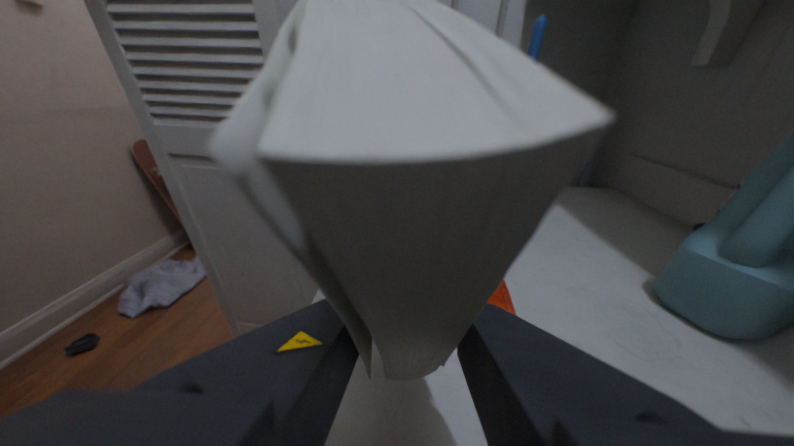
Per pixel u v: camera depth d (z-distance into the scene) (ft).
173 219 5.901
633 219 1.646
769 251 0.699
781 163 0.761
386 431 0.571
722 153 1.485
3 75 3.356
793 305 0.708
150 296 4.375
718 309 0.797
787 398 0.669
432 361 0.371
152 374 3.428
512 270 1.116
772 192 0.690
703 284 0.818
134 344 3.809
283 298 3.259
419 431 0.573
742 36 1.412
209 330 4.073
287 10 2.064
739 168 1.404
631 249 1.312
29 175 3.637
